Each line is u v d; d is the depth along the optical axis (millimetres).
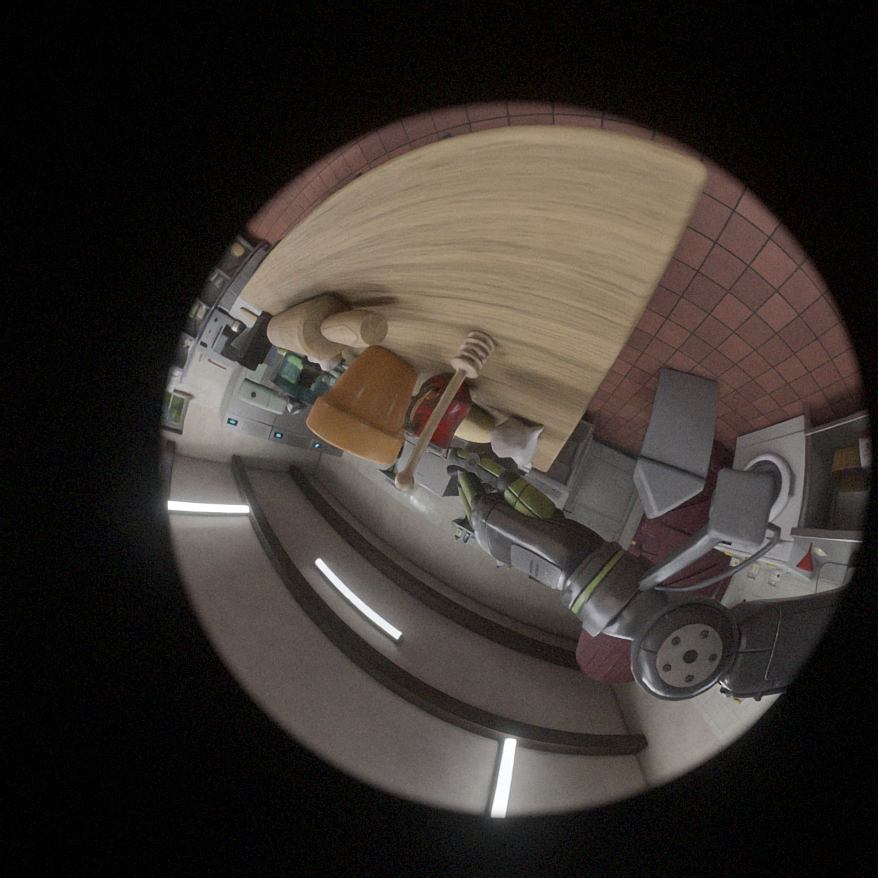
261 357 224
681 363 895
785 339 324
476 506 158
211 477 832
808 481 361
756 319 382
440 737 539
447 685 1020
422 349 179
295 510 1855
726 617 57
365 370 199
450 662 1282
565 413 186
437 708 709
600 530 2632
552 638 2182
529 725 741
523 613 2380
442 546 2616
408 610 1689
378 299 111
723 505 50
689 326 664
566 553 124
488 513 151
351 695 540
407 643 1271
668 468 854
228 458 1229
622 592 95
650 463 908
